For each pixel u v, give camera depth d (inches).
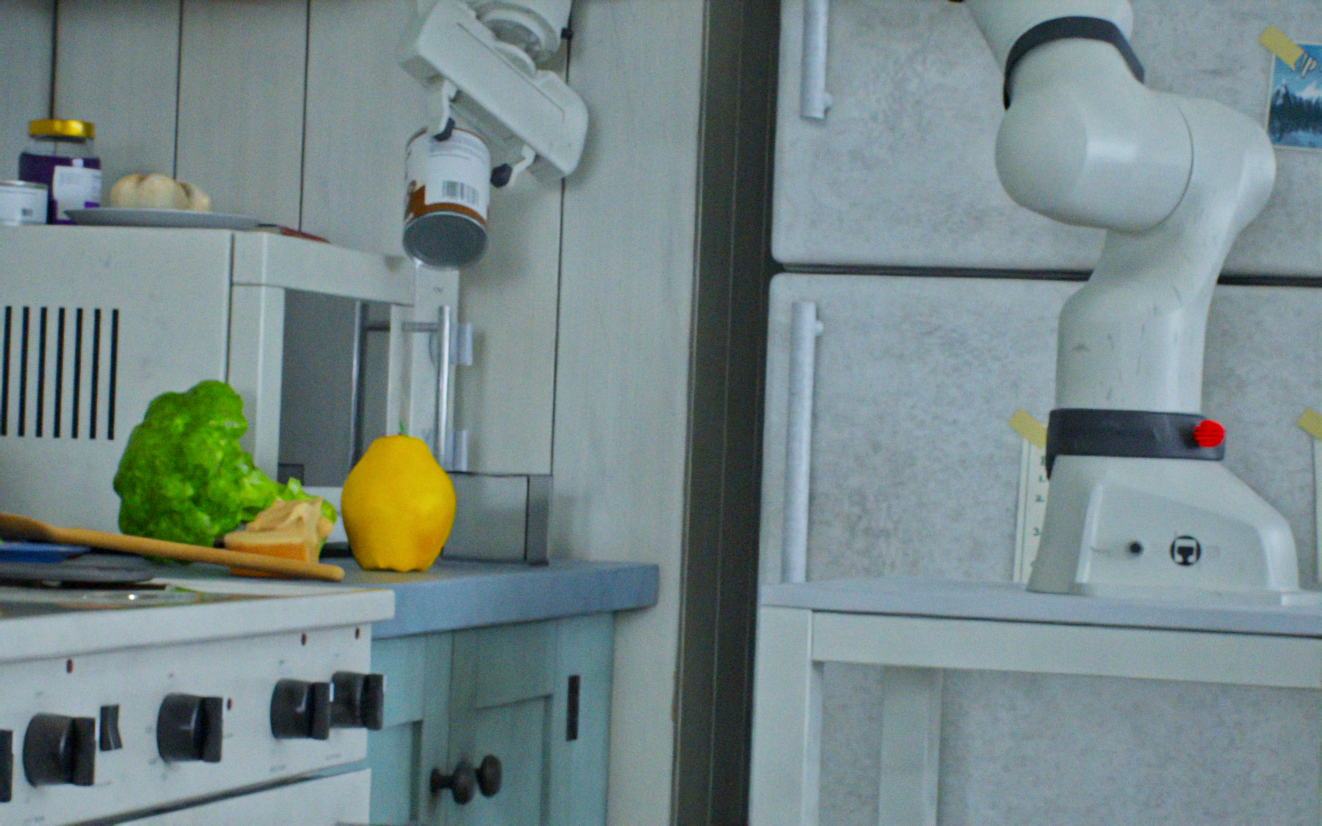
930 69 132.52
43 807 80.40
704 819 141.70
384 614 100.75
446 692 116.60
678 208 136.62
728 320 142.35
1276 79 129.53
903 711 121.44
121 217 124.63
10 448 121.74
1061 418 111.96
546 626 127.61
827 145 133.38
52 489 121.28
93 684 82.84
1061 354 112.47
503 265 138.20
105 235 120.85
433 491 115.52
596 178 137.38
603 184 137.31
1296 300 129.35
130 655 84.89
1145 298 111.13
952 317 132.23
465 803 115.33
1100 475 110.72
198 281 119.88
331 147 139.86
